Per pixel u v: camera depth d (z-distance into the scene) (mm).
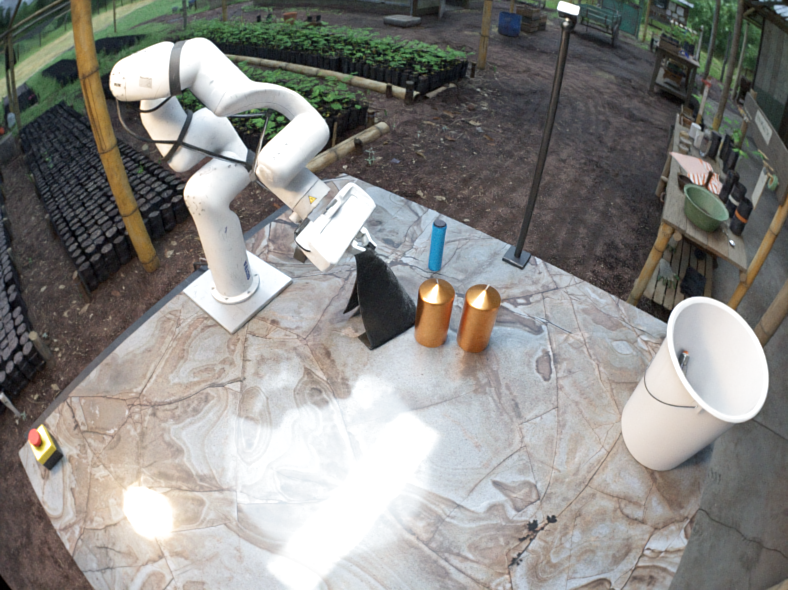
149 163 2575
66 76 5515
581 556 574
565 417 791
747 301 2113
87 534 494
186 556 533
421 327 876
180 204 2258
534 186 952
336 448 734
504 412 801
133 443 676
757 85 4958
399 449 741
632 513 623
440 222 988
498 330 946
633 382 846
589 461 717
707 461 678
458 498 673
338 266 1065
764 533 990
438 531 627
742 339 630
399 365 872
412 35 5671
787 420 1432
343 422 774
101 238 1995
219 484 653
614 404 808
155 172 2474
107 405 724
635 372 865
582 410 801
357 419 780
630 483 672
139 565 488
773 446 1341
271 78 3128
